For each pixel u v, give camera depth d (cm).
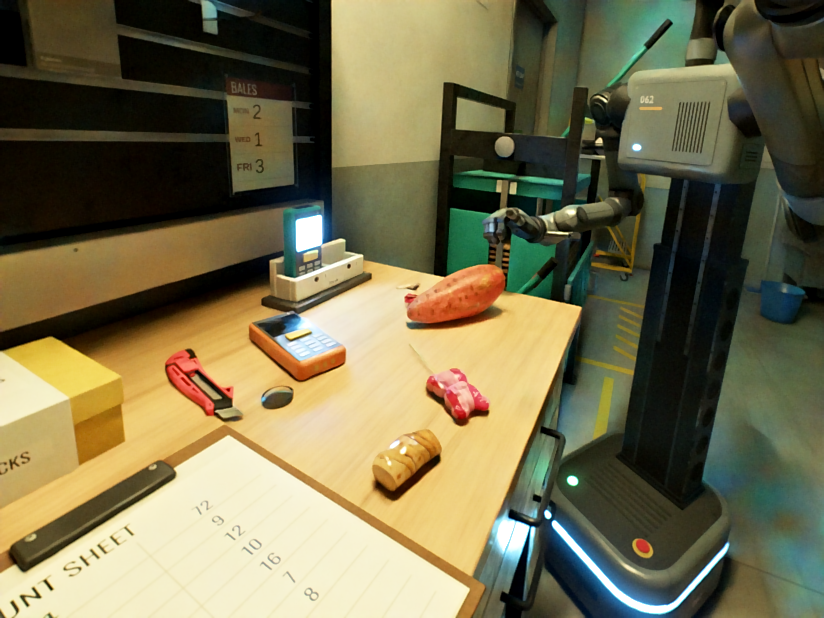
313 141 96.4
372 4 115.0
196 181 72.0
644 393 123.9
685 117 89.7
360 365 59.4
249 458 41.2
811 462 172.2
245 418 47.3
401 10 127.8
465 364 61.7
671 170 93.4
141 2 60.8
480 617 42.9
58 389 38.7
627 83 103.4
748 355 259.1
